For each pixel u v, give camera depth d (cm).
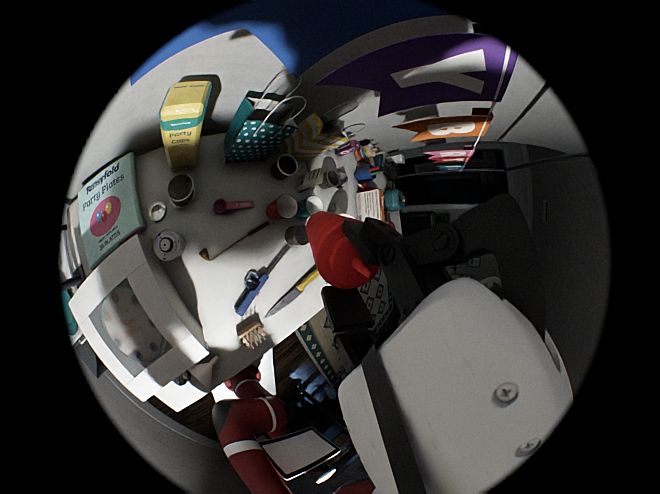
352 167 74.4
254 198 41.5
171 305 19.3
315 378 170.7
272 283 49.0
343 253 10.1
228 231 37.0
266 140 29.0
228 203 34.2
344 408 6.0
